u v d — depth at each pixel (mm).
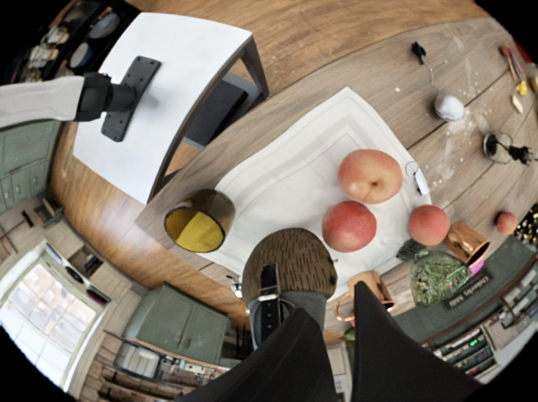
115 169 311
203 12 553
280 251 206
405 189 254
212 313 1763
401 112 199
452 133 200
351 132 220
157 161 302
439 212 209
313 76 187
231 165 249
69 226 1401
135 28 156
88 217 1337
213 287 1662
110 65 196
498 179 224
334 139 226
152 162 303
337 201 269
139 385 631
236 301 1781
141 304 1500
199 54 209
